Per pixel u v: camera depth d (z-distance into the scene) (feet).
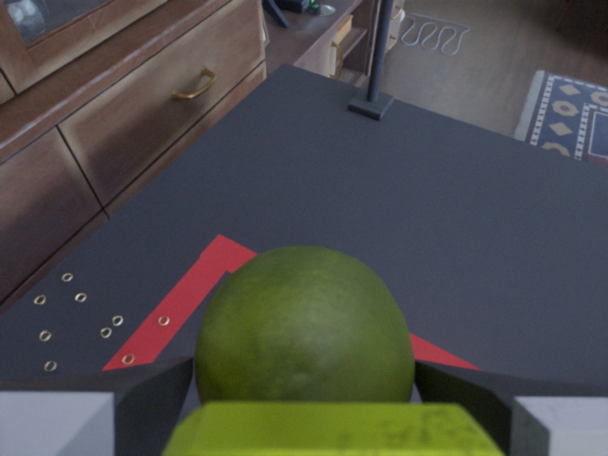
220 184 1.969
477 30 7.939
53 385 0.265
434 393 0.381
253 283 0.393
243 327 0.366
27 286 2.227
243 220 1.839
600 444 0.215
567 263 1.724
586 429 0.216
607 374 1.445
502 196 1.948
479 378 0.324
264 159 2.077
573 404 0.242
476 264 1.715
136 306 1.578
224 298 0.403
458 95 6.656
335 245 1.763
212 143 2.144
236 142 2.152
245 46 3.214
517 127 6.187
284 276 0.387
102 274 1.661
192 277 1.657
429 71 7.063
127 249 1.736
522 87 6.815
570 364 1.465
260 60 3.487
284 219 1.845
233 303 0.388
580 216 1.880
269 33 4.387
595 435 0.214
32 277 2.234
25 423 0.207
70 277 1.644
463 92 6.707
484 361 1.467
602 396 0.271
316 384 0.342
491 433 0.274
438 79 6.921
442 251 1.752
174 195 1.923
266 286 0.382
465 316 1.572
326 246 1.759
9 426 0.204
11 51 1.906
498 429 0.265
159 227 1.808
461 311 1.584
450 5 8.553
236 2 2.916
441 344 1.503
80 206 2.347
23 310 1.561
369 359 0.355
